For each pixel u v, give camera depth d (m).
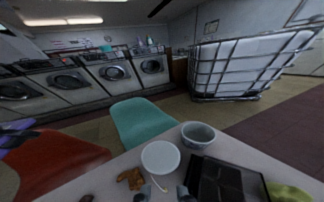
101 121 1.481
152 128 0.743
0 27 1.297
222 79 1.185
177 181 0.246
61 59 1.177
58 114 1.582
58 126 1.508
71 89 1.460
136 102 0.637
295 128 0.948
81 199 0.227
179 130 0.399
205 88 1.338
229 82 1.186
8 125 0.111
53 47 4.229
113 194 0.239
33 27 3.432
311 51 1.790
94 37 4.511
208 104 1.525
